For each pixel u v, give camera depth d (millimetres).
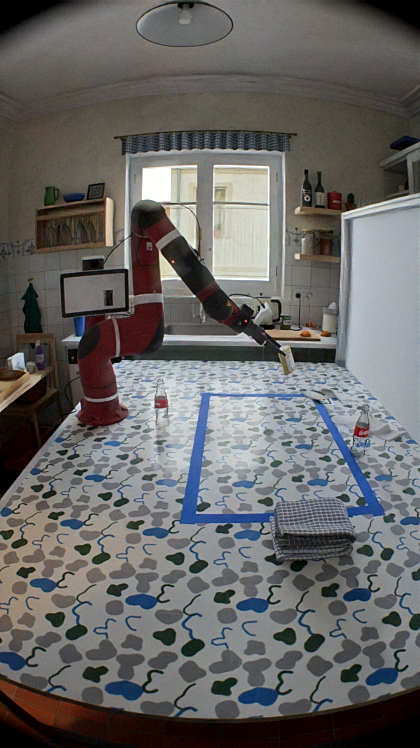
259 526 839
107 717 819
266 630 545
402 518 818
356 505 893
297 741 727
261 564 716
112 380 1371
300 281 2681
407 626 498
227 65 1898
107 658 468
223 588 652
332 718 806
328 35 1319
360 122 2228
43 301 2789
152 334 1285
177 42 985
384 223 1412
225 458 1146
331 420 1397
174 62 1835
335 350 2244
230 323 1349
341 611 570
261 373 1951
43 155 2393
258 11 1159
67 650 468
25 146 2355
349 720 778
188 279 1163
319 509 788
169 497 949
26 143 2346
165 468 1086
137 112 2284
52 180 2470
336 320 2442
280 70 1923
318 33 1319
